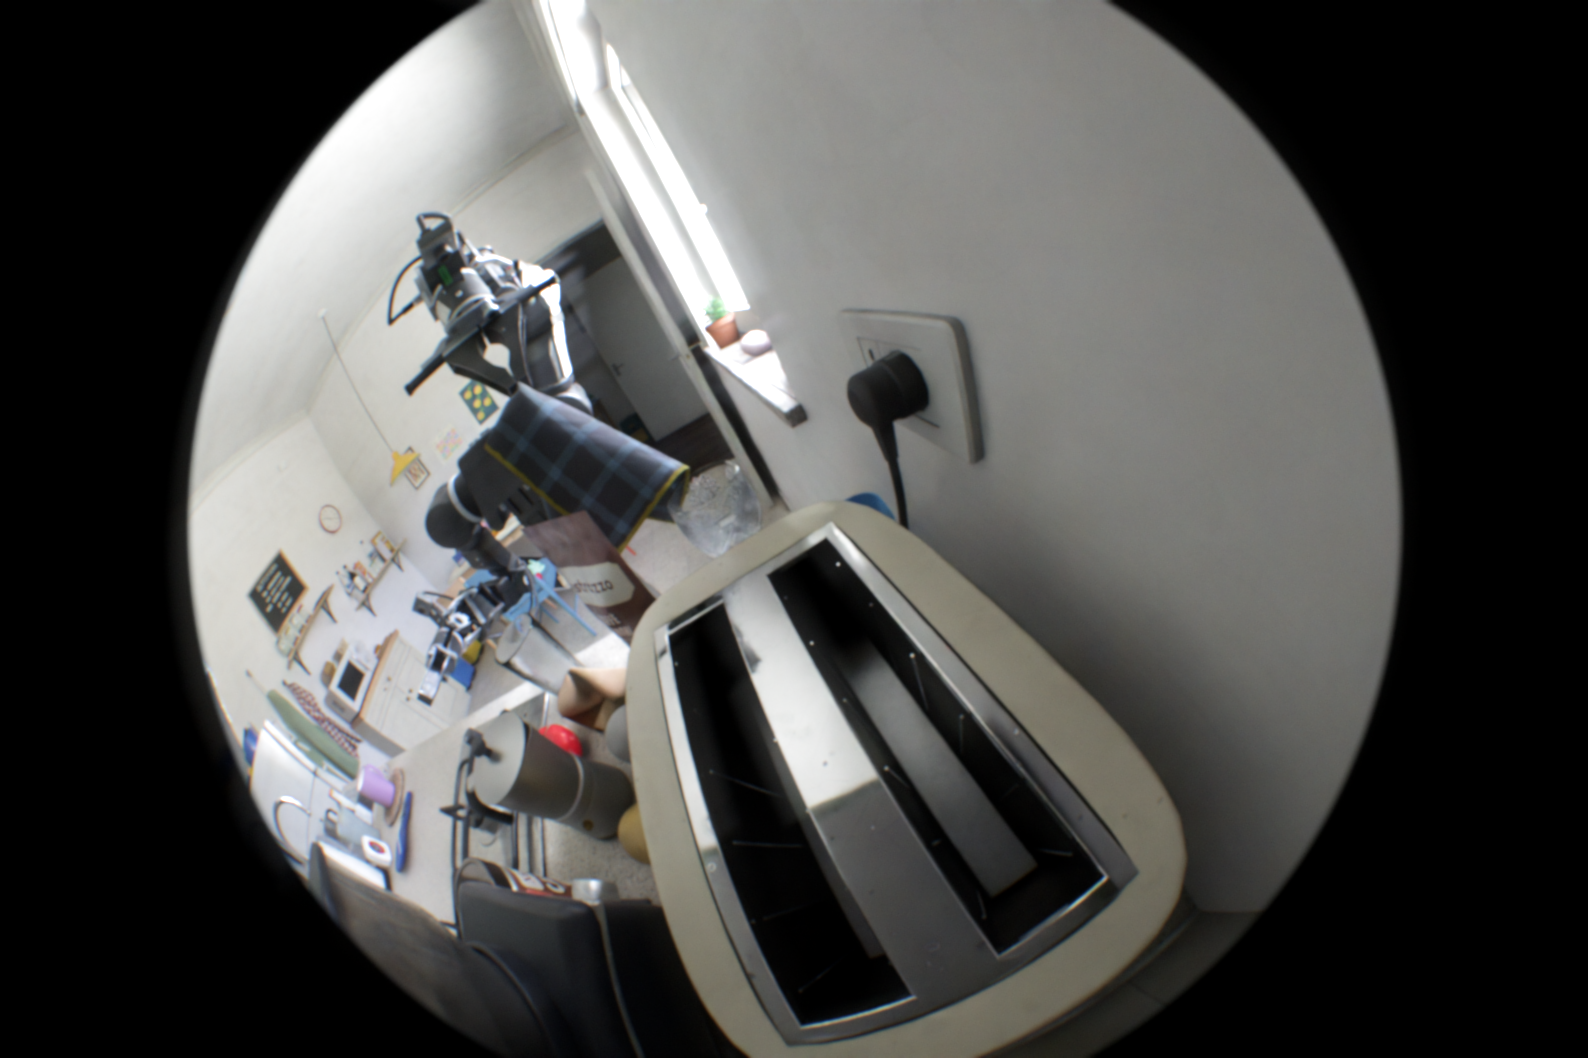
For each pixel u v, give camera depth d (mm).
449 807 260
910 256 134
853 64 63
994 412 150
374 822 271
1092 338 80
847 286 202
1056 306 86
